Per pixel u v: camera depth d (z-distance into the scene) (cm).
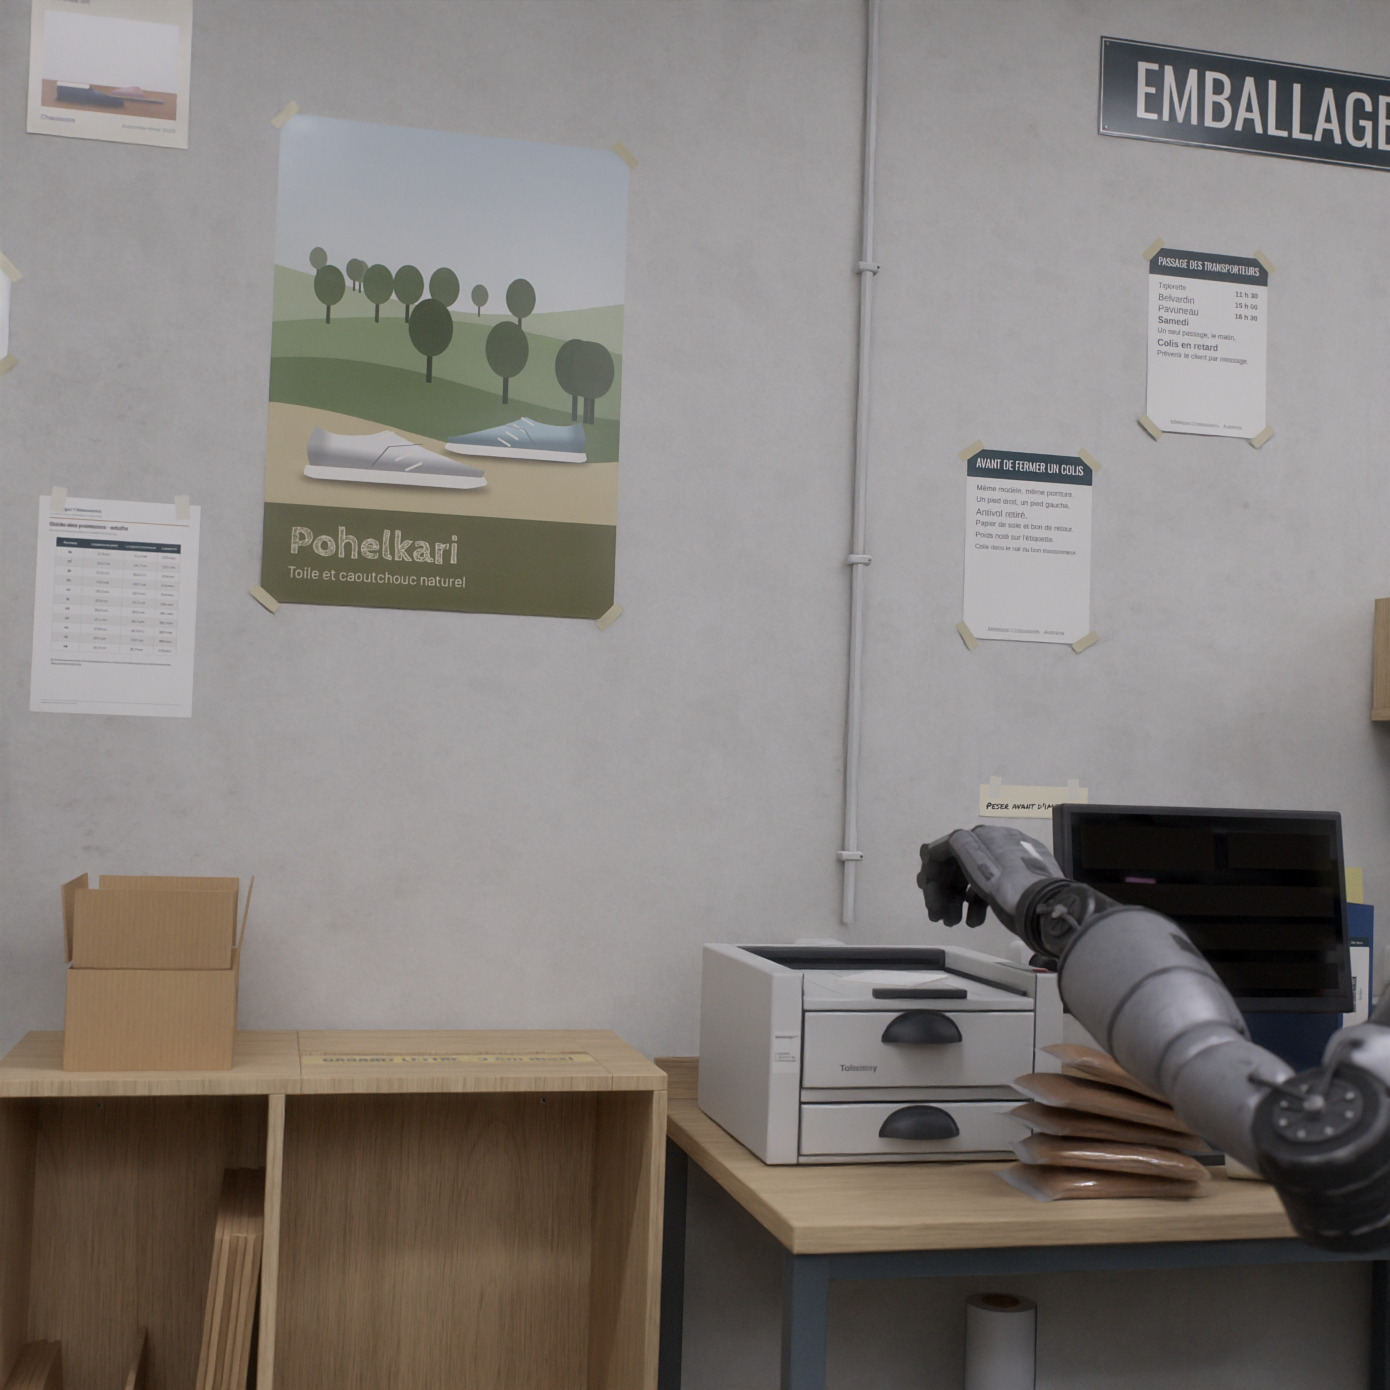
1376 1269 278.7
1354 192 288.1
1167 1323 273.5
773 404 263.1
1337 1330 280.5
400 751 248.2
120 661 239.5
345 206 248.8
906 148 269.5
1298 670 282.7
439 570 250.1
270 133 246.7
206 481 243.1
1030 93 274.8
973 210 271.8
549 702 253.5
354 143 249.4
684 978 256.9
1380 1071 144.5
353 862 246.2
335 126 248.8
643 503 257.8
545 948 252.2
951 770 267.9
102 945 204.8
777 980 210.3
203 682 242.1
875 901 264.3
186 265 243.4
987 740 269.5
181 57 243.9
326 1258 241.6
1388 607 280.9
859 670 262.7
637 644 256.9
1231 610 280.2
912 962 245.9
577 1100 250.6
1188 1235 192.9
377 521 248.3
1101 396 276.0
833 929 262.6
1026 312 273.4
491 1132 247.5
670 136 260.6
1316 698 283.3
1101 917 176.7
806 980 229.7
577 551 255.0
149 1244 236.2
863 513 263.7
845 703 264.2
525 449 253.7
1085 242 276.2
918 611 267.5
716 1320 256.4
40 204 239.1
